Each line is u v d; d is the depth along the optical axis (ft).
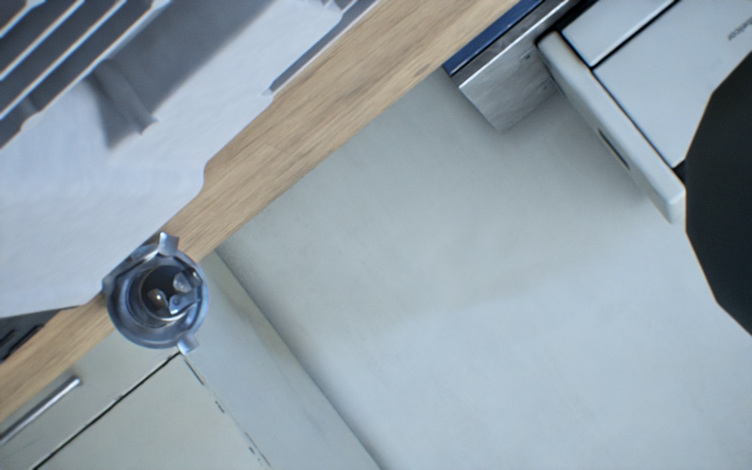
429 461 8.862
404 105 9.028
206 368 7.230
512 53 7.294
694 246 0.328
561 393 8.756
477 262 8.890
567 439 8.732
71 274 1.539
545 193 8.848
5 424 7.196
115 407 7.107
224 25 1.352
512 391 8.805
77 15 1.117
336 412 8.896
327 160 9.088
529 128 8.889
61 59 1.125
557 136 8.858
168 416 7.060
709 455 8.589
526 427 8.778
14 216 1.291
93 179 1.370
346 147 9.073
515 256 8.854
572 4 7.251
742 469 8.552
